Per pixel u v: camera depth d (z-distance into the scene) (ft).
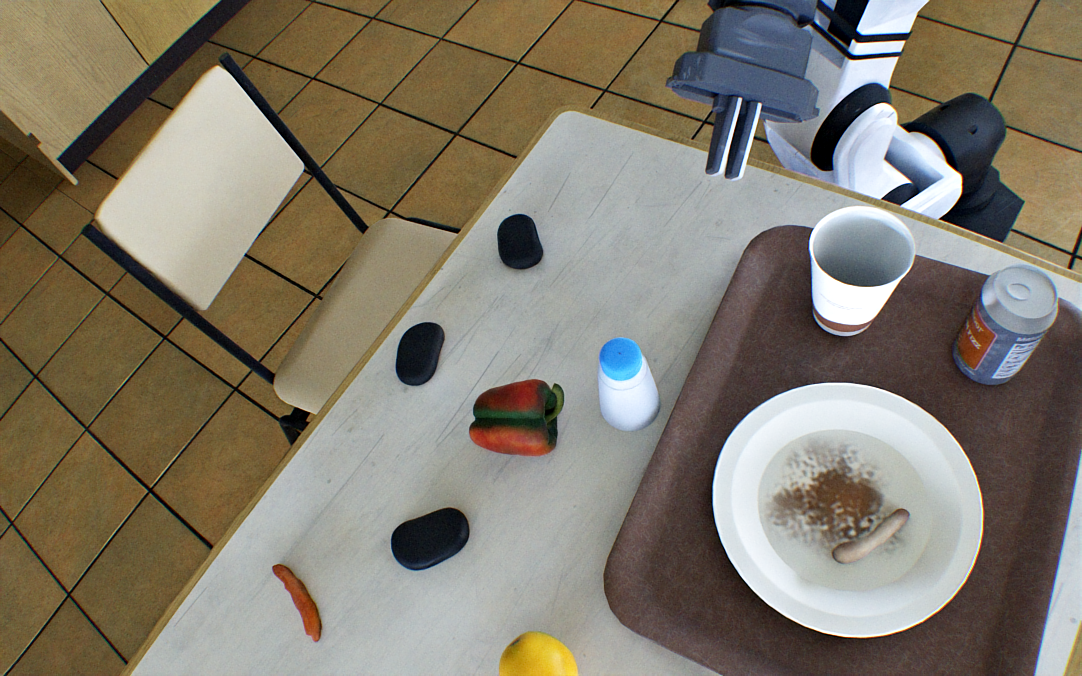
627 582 2.115
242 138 3.724
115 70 7.532
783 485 2.187
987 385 2.205
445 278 2.876
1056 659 1.814
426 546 2.294
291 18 8.377
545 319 2.682
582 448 2.405
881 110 3.231
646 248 2.739
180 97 8.108
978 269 2.409
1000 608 1.895
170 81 8.323
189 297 3.643
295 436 4.398
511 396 2.283
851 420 2.219
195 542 5.336
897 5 2.842
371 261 4.327
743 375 2.398
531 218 2.877
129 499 5.642
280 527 2.501
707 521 2.196
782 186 2.743
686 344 2.509
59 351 6.602
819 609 1.956
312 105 7.495
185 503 5.518
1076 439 2.003
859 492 2.124
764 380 2.374
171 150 3.410
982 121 4.277
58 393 6.352
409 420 2.597
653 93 6.547
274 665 2.272
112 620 5.164
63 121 7.301
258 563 2.453
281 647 2.296
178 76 8.333
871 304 2.162
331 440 2.626
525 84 6.964
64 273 7.113
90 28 7.098
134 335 6.475
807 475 2.186
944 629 1.909
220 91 3.565
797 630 1.999
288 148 3.975
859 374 2.316
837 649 1.952
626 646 2.085
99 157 7.927
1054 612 1.867
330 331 4.138
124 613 5.172
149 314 6.559
